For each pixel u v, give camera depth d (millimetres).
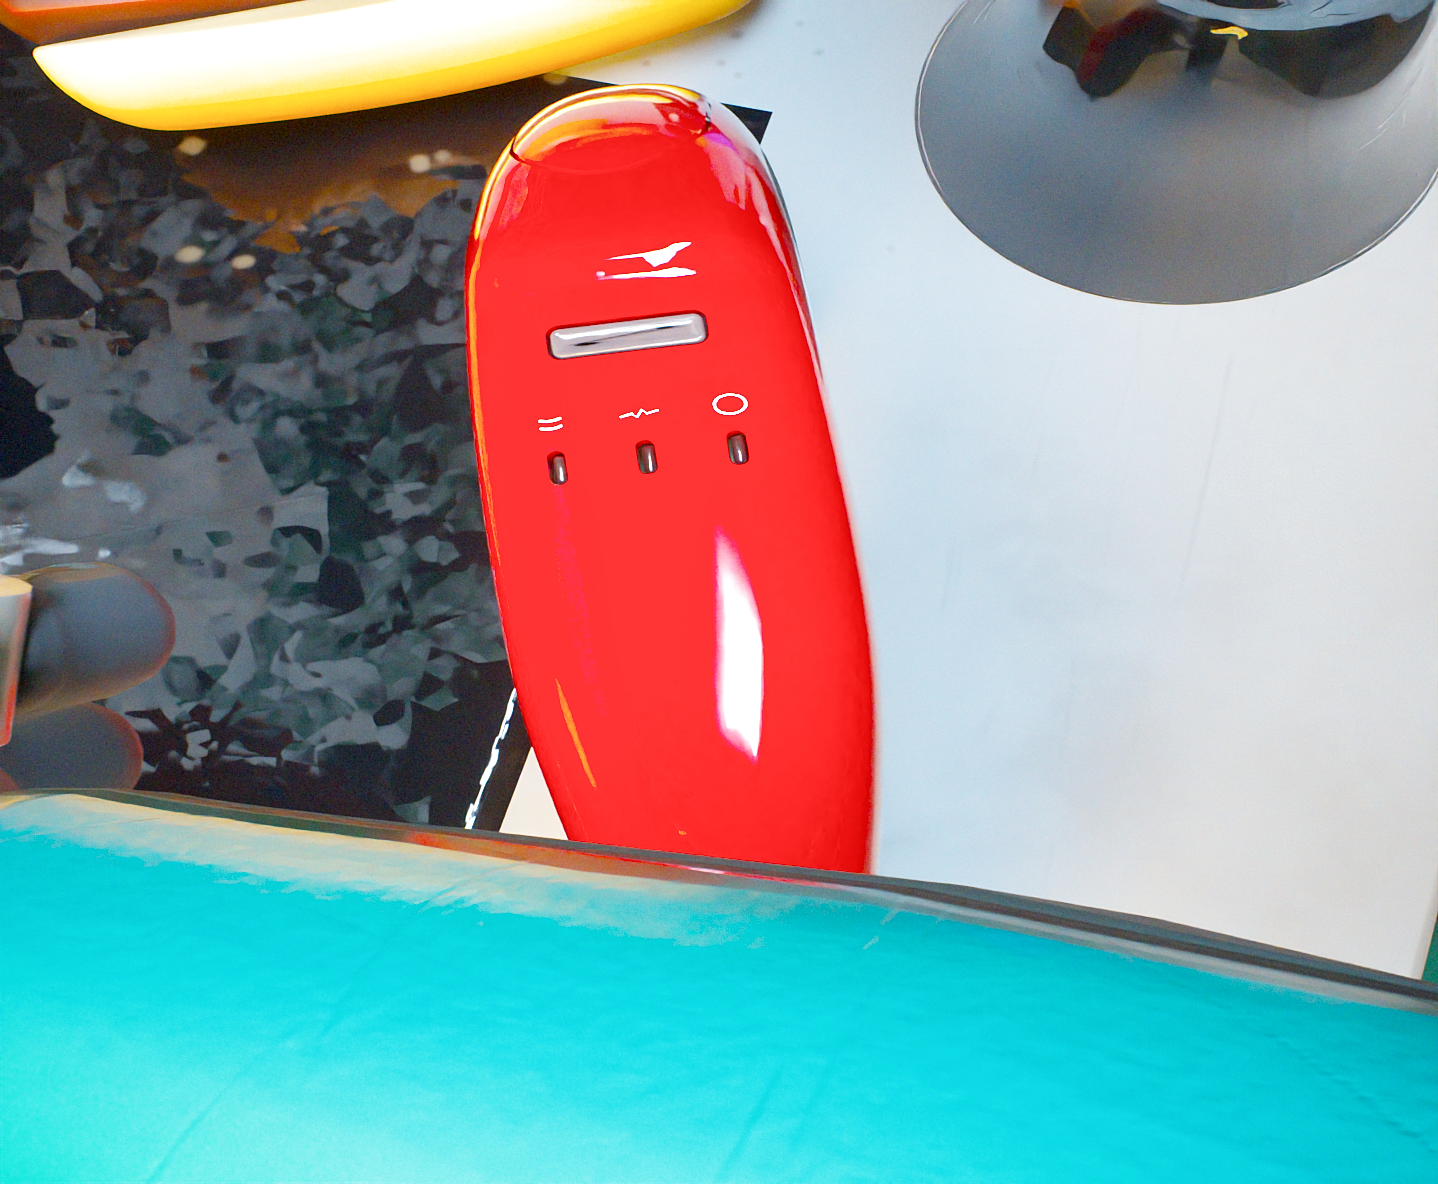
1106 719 324
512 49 319
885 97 344
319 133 353
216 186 353
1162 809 321
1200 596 325
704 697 171
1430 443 325
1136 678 324
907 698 327
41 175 357
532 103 350
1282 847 318
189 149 355
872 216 341
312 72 317
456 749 333
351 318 347
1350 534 324
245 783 336
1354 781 318
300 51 313
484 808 331
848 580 177
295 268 349
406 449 342
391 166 350
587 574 174
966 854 322
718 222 179
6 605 71
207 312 350
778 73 346
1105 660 325
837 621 174
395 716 335
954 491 332
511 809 331
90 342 351
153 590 83
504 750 332
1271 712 321
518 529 177
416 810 332
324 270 349
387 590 339
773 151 344
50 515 347
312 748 336
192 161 354
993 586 329
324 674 337
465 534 339
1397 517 324
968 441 333
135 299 351
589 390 176
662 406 175
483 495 182
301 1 319
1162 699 323
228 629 340
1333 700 320
